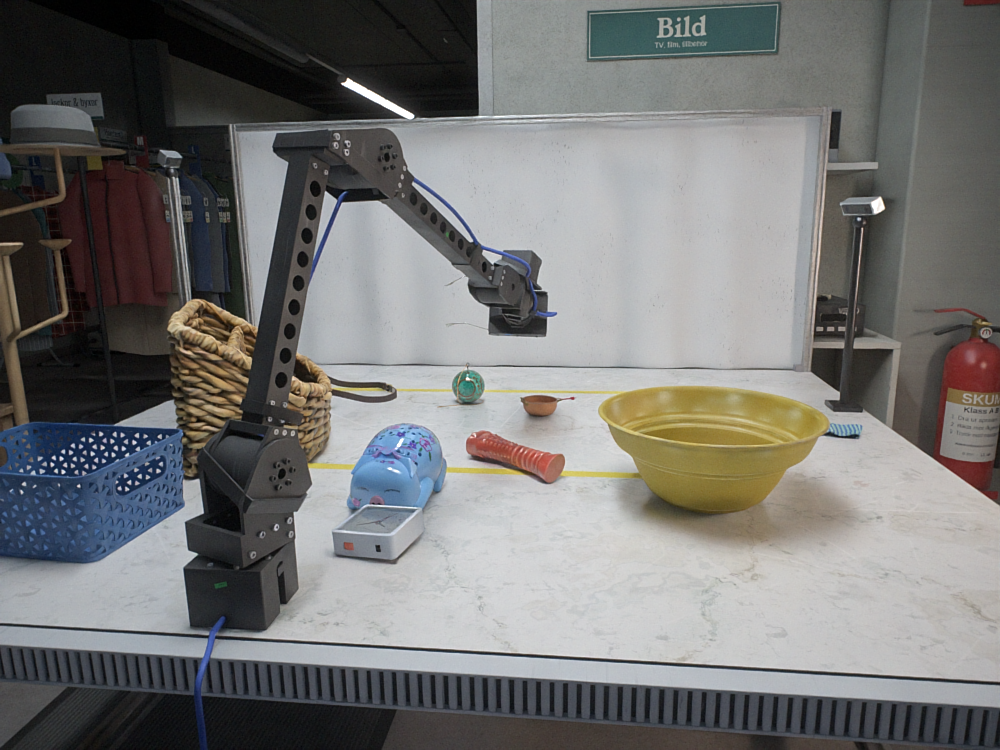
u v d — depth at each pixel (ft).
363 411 4.979
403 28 27.500
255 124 6.126
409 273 6.397
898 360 6.238
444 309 6.383
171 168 5.089
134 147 11.203
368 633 2.311
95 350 21.310
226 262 12.405
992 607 2.416
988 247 6.494
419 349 6.555
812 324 5.947
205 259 11.872
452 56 32.943
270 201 6.397
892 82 6.852
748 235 5.980
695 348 6.259
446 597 2.524
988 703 1.960
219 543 2.316
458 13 26.028
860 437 4.264
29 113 5.851
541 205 6.133
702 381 5.748
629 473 3.714
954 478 3.589
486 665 2.153
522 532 3.037
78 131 6.029
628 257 6.132
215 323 4.581
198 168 12.971
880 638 2.249
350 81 26.757
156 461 3.383
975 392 6.268
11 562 2.825
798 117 5.743
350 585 2.615
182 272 5.237
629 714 2.086
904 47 6.594
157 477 3.396
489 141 6.051
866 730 2.009
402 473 3.165
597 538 2.971
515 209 6.157
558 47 7.433
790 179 5.857
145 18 23.449
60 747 5.326
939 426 6.591
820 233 5.785
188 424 3.635
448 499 3.403
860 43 7.080
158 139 24.275
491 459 3.958
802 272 5.992
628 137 5.921
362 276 6.444
